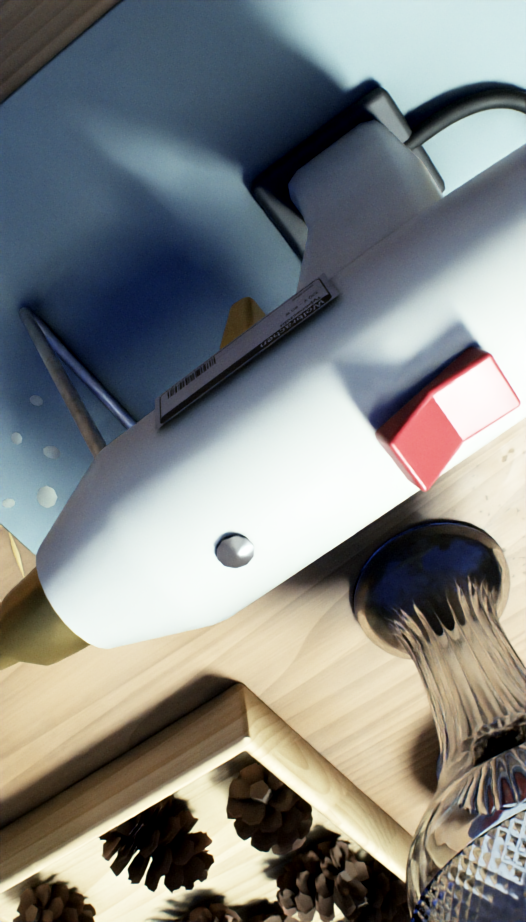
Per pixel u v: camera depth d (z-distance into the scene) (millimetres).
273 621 347
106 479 151
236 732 336
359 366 137
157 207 260
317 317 143
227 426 143
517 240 131
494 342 133
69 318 274
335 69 247
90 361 281
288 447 140
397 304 136
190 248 268
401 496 150
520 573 352
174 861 356
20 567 318
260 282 276
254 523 143
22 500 303
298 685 366
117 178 254
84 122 245
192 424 146
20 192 253
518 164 137
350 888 391
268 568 150
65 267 265
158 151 252
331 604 347
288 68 245
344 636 356
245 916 435
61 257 264
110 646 165
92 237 262
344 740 386
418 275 136
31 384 283
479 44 248
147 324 278
